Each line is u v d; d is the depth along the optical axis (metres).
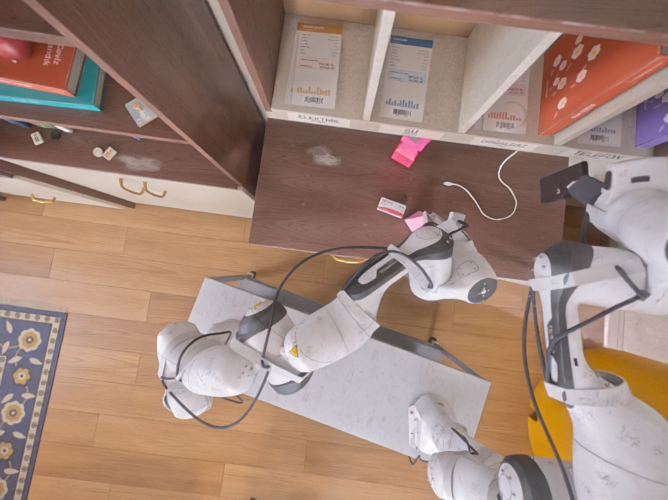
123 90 0.676
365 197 1.010
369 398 1.078
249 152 1.030
